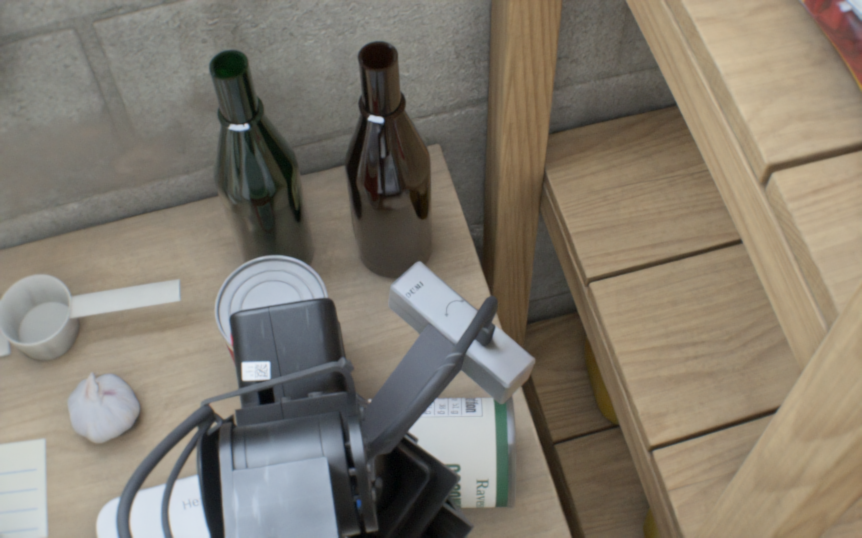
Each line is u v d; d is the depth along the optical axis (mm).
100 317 844
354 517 486
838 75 527
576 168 936
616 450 1186
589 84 920
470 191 1008
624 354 849
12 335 819
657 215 912
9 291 814
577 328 1261
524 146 892
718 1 552
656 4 586
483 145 952
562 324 1264
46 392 812
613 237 902
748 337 855
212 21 739
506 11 754
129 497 479
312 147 890
